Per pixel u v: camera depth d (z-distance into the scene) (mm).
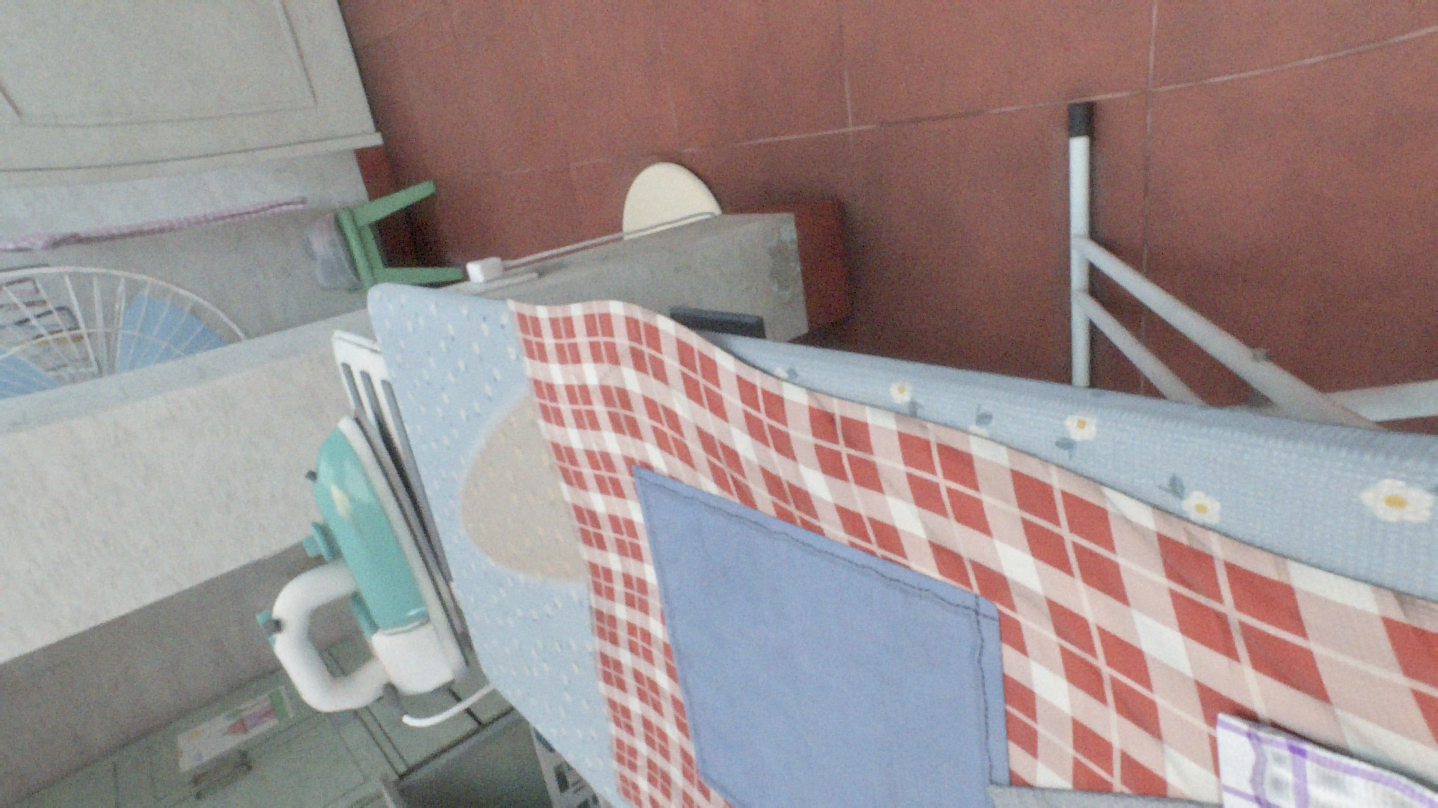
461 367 517
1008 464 213
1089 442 195
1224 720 185
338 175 2789
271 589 2879
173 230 2249
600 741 557
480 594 667
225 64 2561
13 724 2540
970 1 1064
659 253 1135
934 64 1134
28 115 2334
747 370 284
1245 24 859
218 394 826
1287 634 174
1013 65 1049
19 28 2318
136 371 932
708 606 368
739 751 393
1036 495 210
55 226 2373
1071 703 225
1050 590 217
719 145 1532
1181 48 903
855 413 251
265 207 2317
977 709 254
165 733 2626
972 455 221
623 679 481
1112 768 222
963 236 1191
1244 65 869
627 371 352
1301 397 507
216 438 832
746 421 296
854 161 1300
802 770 352
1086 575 207
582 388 393
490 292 1049
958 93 1121
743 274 1238
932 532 244
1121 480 192
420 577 761
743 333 381
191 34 2503
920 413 232
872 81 1222
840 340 1457
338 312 2862
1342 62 821
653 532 385
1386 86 808
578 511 446
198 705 2801
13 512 751
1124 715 213
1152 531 188
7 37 2309
